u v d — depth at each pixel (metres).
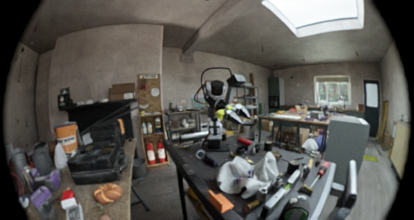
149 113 1.760
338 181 0.768
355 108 2.048
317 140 1.938
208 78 3.479
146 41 1.688
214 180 0.410
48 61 0.785
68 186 0.234
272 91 4.873
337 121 0.878
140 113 1.687
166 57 2.799
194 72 3.239
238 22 1.799
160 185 1.430
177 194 1.273
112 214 0.213
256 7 1.293
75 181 0.264
